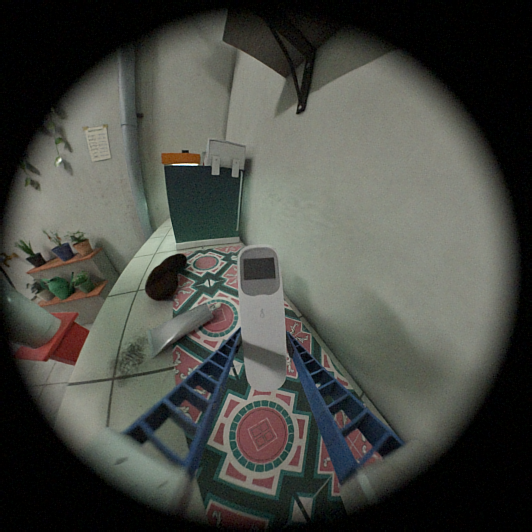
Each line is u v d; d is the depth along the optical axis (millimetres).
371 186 89
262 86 148
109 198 402
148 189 540
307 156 151
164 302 198
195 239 391
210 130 485
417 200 51
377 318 107
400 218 72
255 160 303
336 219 146
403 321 77
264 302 85
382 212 87
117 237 571
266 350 77
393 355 81
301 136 142
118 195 433
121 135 237
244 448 52
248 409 90
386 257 94
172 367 113
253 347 78
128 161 322
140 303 178
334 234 156
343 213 134
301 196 194
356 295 137
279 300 86
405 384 57
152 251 343
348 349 147
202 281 269
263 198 315
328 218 158
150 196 576
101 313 123
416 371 51
